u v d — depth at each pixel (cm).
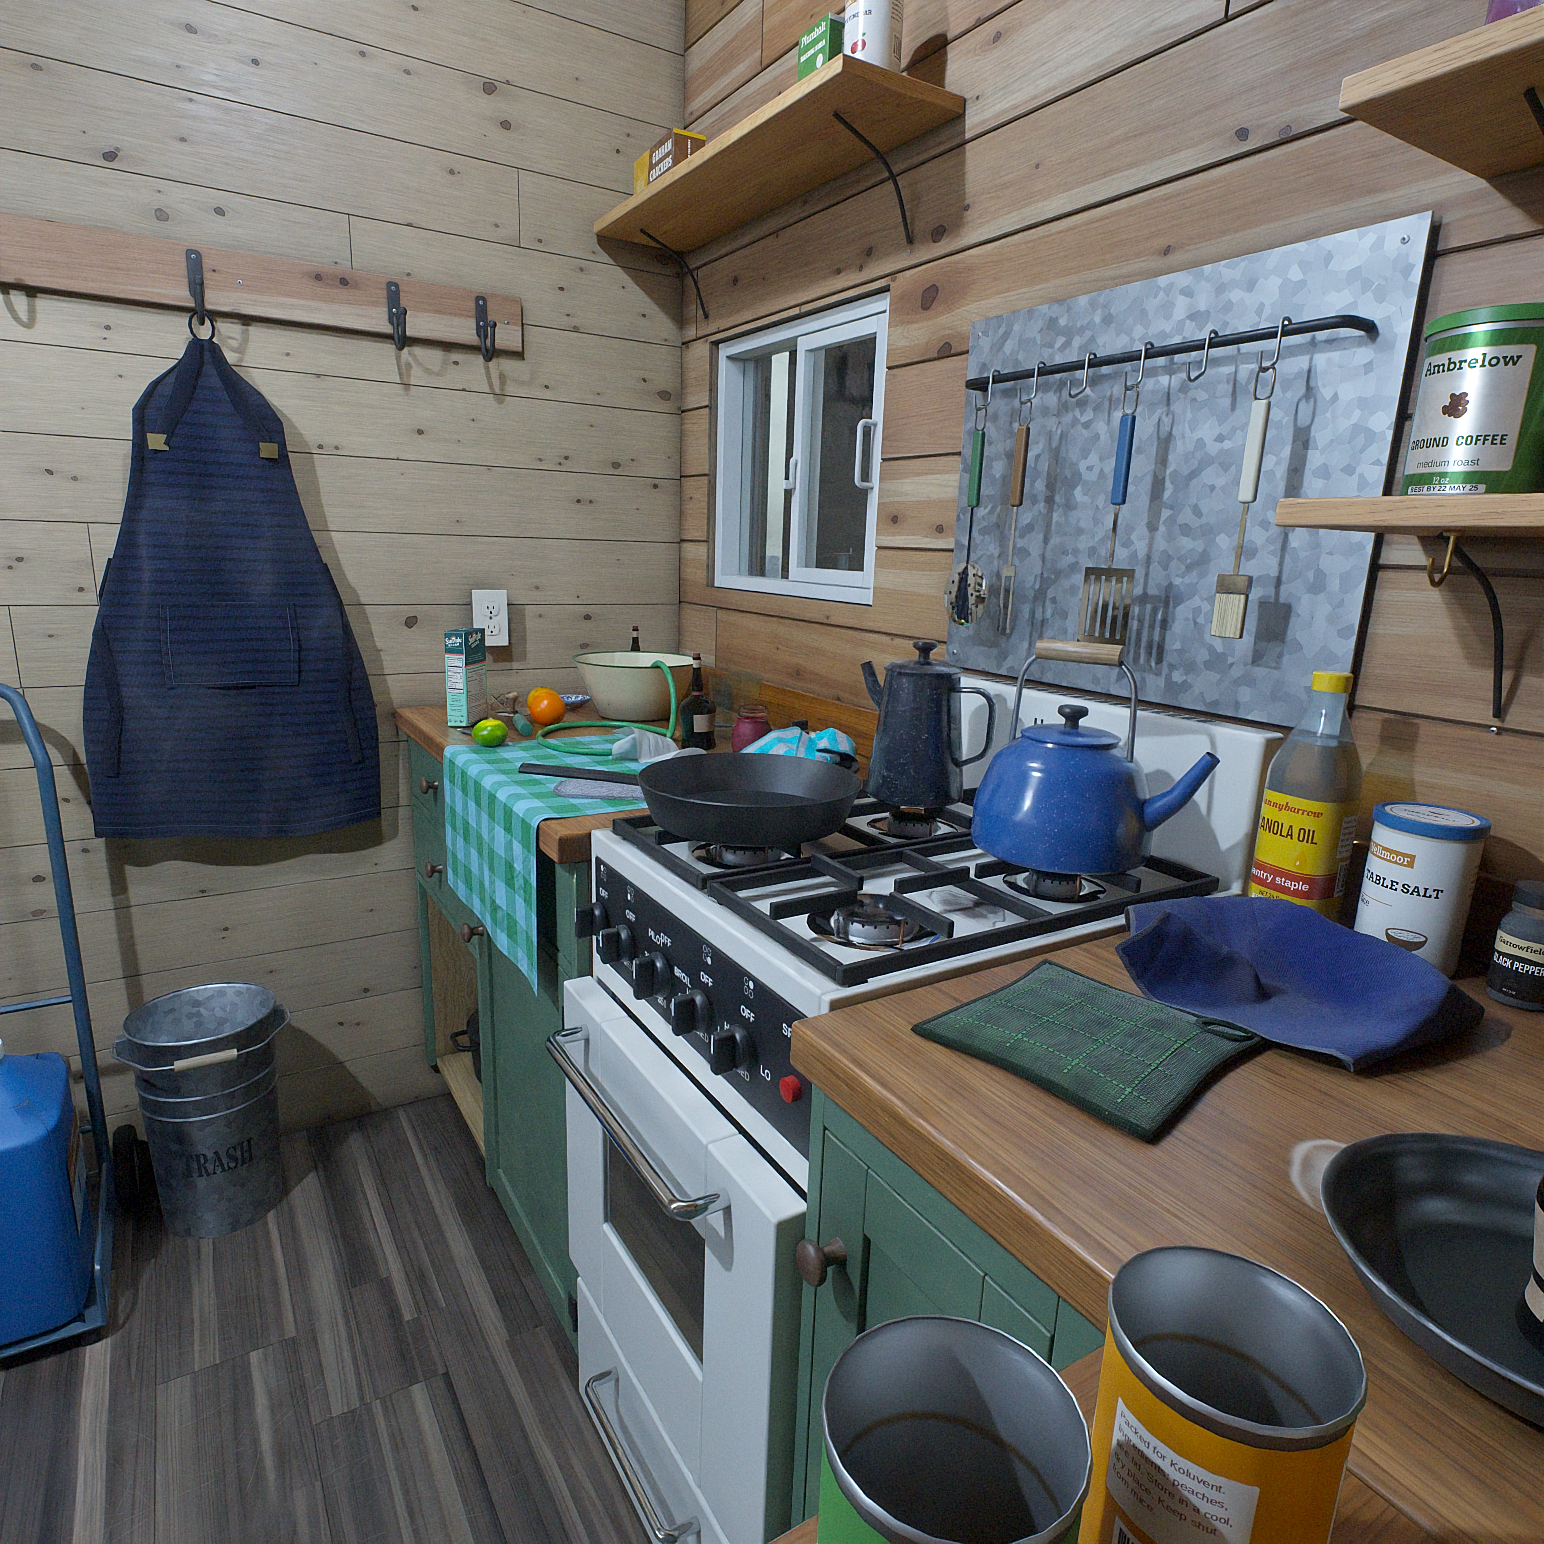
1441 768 91.6
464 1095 201.5
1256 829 102.4
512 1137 160.3
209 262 162.7
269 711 180.3
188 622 166.9
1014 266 129.7
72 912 162.4
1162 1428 29.2
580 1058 116.7
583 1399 133.5
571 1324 139.1
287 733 182.7
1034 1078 65.3
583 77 188.5
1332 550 96.8
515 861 130.4
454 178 180.8
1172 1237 51.3
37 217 151.6
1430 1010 70.6
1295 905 82.8
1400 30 88.4
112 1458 132.6
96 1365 147.1
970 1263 61.3
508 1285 165.6
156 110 156.3
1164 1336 35.3
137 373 162.5
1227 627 100.3
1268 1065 69.2
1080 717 101.3
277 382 173.3
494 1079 165.5
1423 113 72.1
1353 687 97.7
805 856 113.9
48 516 160.6
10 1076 146.3
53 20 147.6
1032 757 99.3
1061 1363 55.2
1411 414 90.9
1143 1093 62.7
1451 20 85.0
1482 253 84.8
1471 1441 40.0
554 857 117.5
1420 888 82.7
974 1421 31.4
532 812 124.5
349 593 187.2
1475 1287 48.1
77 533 163.1
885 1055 68.6
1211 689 109.7
